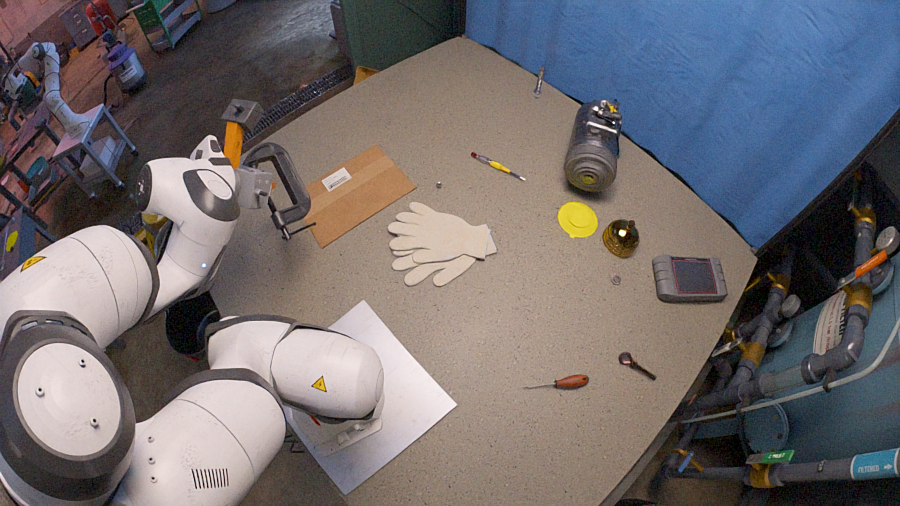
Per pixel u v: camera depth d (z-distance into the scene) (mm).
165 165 406
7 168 1209
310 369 392
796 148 679
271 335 413
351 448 683
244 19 3018
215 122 2200
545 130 1131
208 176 447
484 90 1215
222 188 455
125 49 2139
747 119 756
